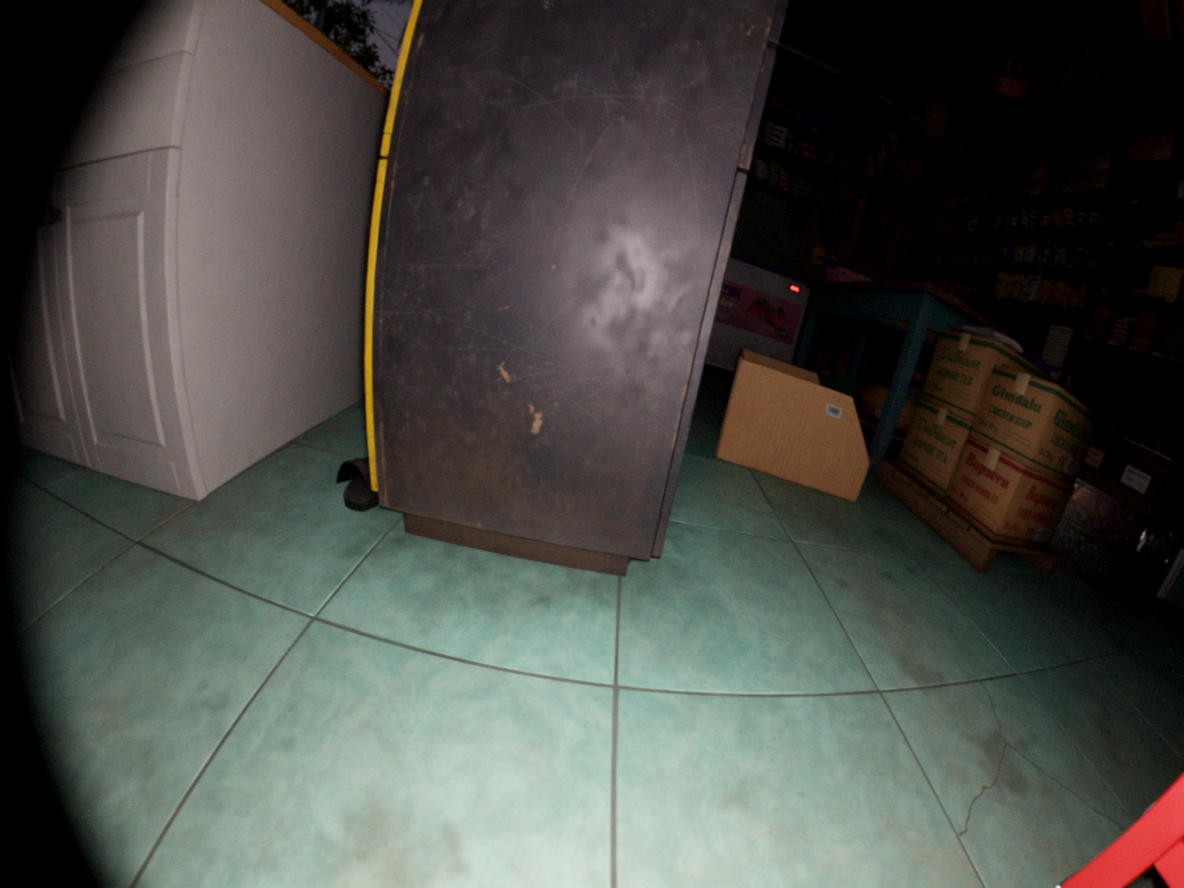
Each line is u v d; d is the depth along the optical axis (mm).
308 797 200
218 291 361
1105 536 1102
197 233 289
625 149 376
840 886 265
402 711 308
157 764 132
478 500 510
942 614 736
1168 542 896
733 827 309
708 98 362
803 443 1180
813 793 353
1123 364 1633
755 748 394
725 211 416
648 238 418
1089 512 1154
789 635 584
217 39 186
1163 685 603
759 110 374
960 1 1369
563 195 386
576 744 349
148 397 296
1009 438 962
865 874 276
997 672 589
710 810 321
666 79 348
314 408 695
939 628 687
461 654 395
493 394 460
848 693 498
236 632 275
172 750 150
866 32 2010
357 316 807
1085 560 1166
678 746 378
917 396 3277
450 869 211
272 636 298
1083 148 1734
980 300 2648
